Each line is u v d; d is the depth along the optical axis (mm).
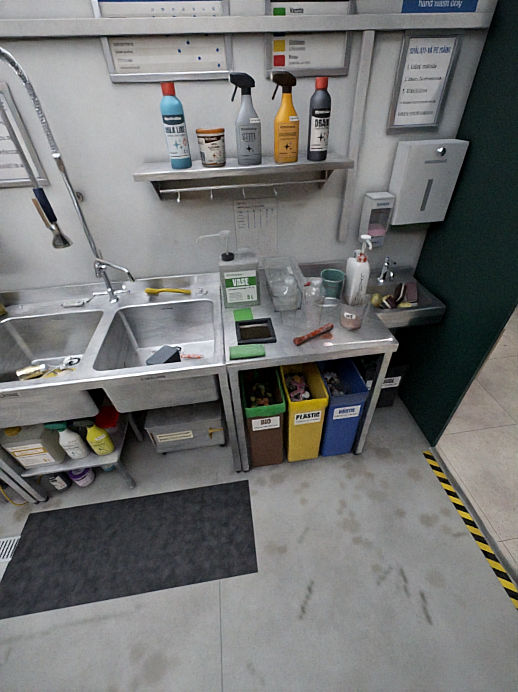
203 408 1790
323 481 1752
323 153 1213
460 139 1407
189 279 1670
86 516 1637
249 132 1135
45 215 1064
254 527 1576
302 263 1721
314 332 1321
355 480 1751
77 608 1346
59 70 1106
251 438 1633
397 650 1215
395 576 1400
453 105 1349
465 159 1392
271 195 1474
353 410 1605
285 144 1176
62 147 1245
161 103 1061
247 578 1411
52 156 1259
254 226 1551
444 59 1242
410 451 1881
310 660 1201
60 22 1018
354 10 1112
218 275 1680
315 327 1389
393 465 1814
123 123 1225
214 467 1838
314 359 1271
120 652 1234
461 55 1244
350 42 1164
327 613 1308
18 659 1228
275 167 1188
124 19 1034
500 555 1448
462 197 1434
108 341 1412
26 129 1194
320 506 1647
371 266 1797
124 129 1237
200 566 1448
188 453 1915
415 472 1777
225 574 1423
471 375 1505
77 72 1116
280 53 1161
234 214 1504
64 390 1182
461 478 1742
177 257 1598
